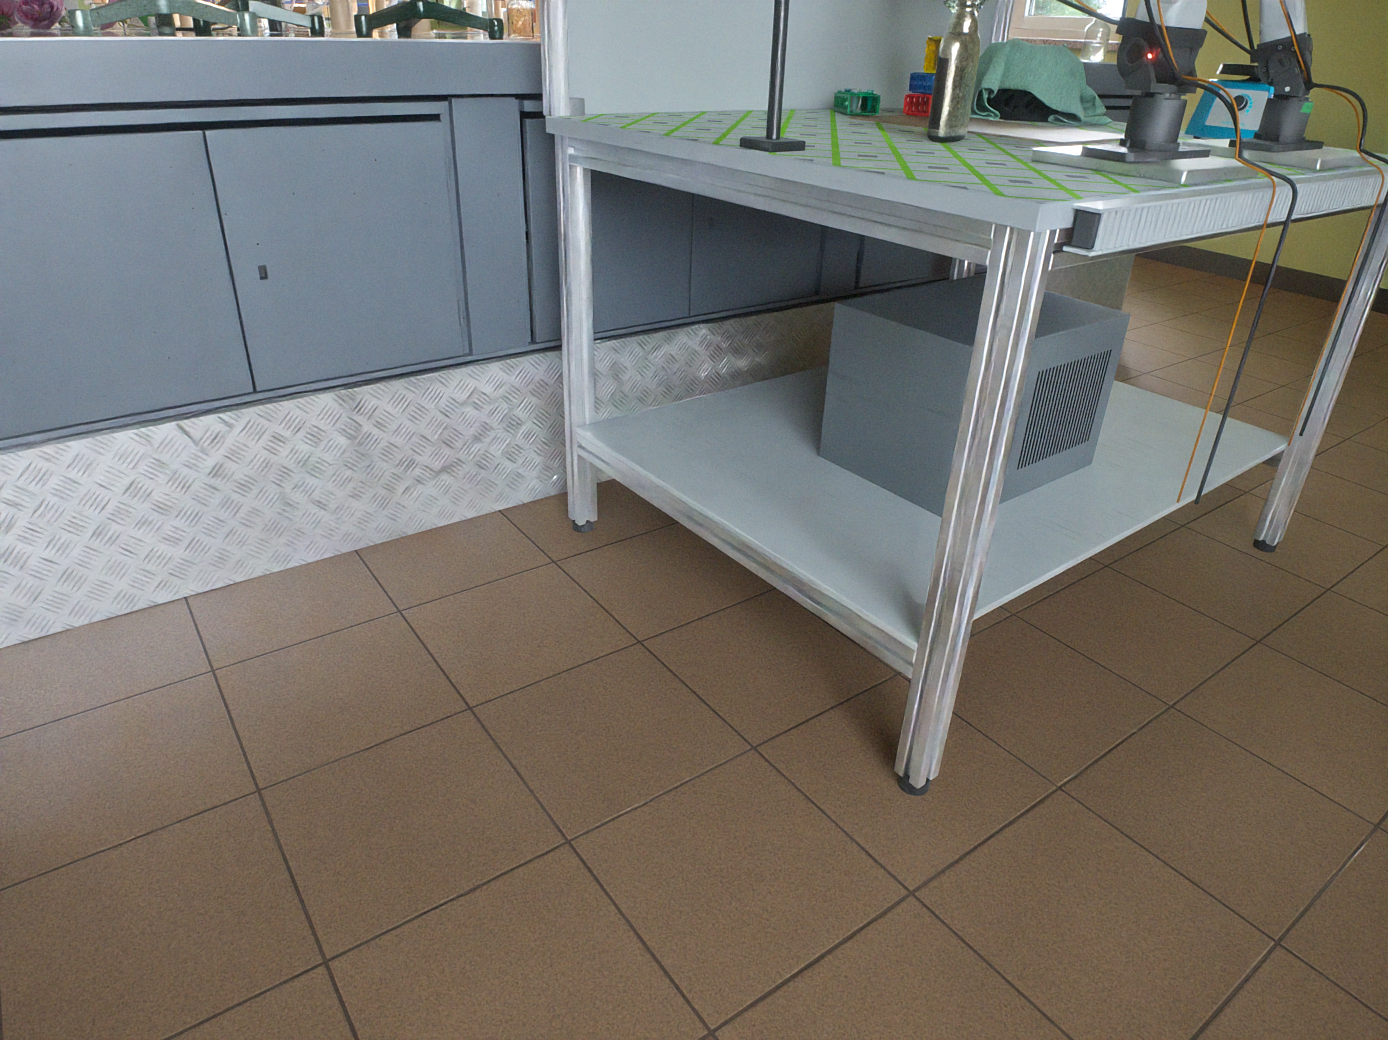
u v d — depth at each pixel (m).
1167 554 1.796
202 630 1.463
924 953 0.988
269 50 1.271
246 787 1.167
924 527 1.376
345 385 1.585
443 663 1.413
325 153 1.394
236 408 1.480
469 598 1.575
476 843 1.103
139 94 1.201
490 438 1.783
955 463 0.986
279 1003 0.908
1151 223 0.892
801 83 1.742
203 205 1.323
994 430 0.936
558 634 1.491
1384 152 3.481
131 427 1.399
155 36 1.220
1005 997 0.943
